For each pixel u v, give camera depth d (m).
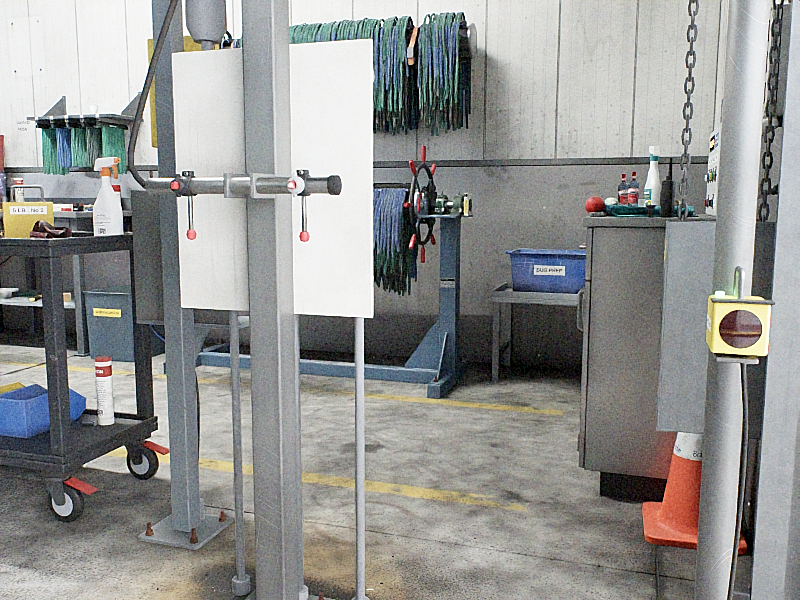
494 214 4.294
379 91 4.069
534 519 2.250
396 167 4.452
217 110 1.629
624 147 4.021
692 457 2.099
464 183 4.328
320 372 4.096
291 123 1.577
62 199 5.228
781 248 1.294
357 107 1.525
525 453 2.838
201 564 1.968
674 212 2.394
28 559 1.994
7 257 5.499
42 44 5.159
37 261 5.413
